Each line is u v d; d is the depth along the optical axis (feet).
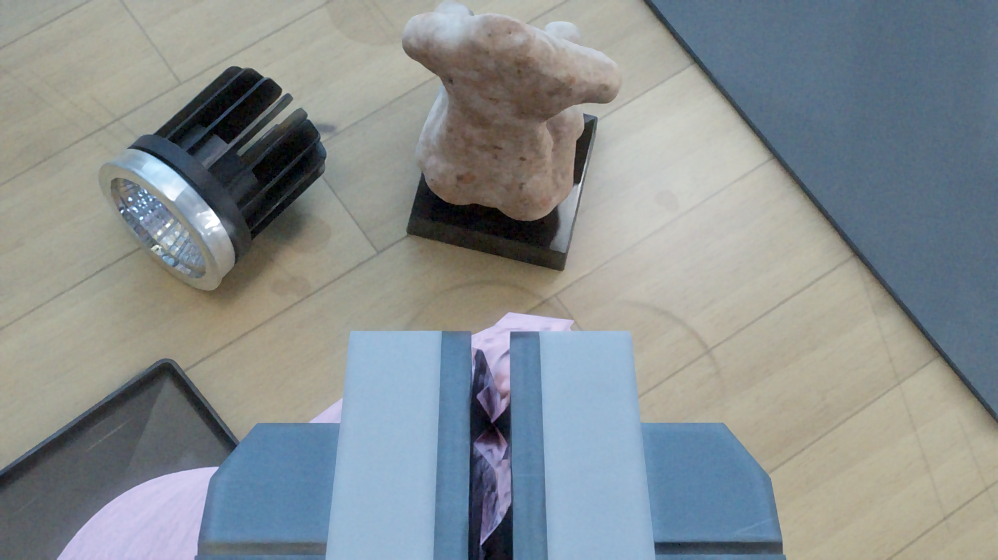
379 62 2.214
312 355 2.080
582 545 0.318
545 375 0.358
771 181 2.204
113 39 2.195
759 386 2.112
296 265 2.115
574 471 0.334
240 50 2.204
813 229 2.187
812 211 2.195
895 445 2.102
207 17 2.215
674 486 0.353
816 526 2.061
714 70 2.238
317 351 2.082
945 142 2.231
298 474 0.355
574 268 2.143
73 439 2.011
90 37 2.193
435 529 0.321
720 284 2.152
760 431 2.094
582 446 0.340
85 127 2.152
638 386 2.100
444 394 0.353
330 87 2.197
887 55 2.266
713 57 2.244
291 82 2.195
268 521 0.344
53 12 2.200
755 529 0.343
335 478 0.332
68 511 1.985
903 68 2.261
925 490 2.086
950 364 2.136
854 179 2.203
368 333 0.371
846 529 2.062
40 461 1.999
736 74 2.239
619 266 2.149
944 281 2.167
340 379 2.073
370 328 2.097
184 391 2.040
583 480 0.332
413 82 2.209
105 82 2.174
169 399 2.037
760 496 0.351
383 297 2.111
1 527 1.973
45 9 2.201
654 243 2.163
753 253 2.169
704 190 2.192
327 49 2.214
